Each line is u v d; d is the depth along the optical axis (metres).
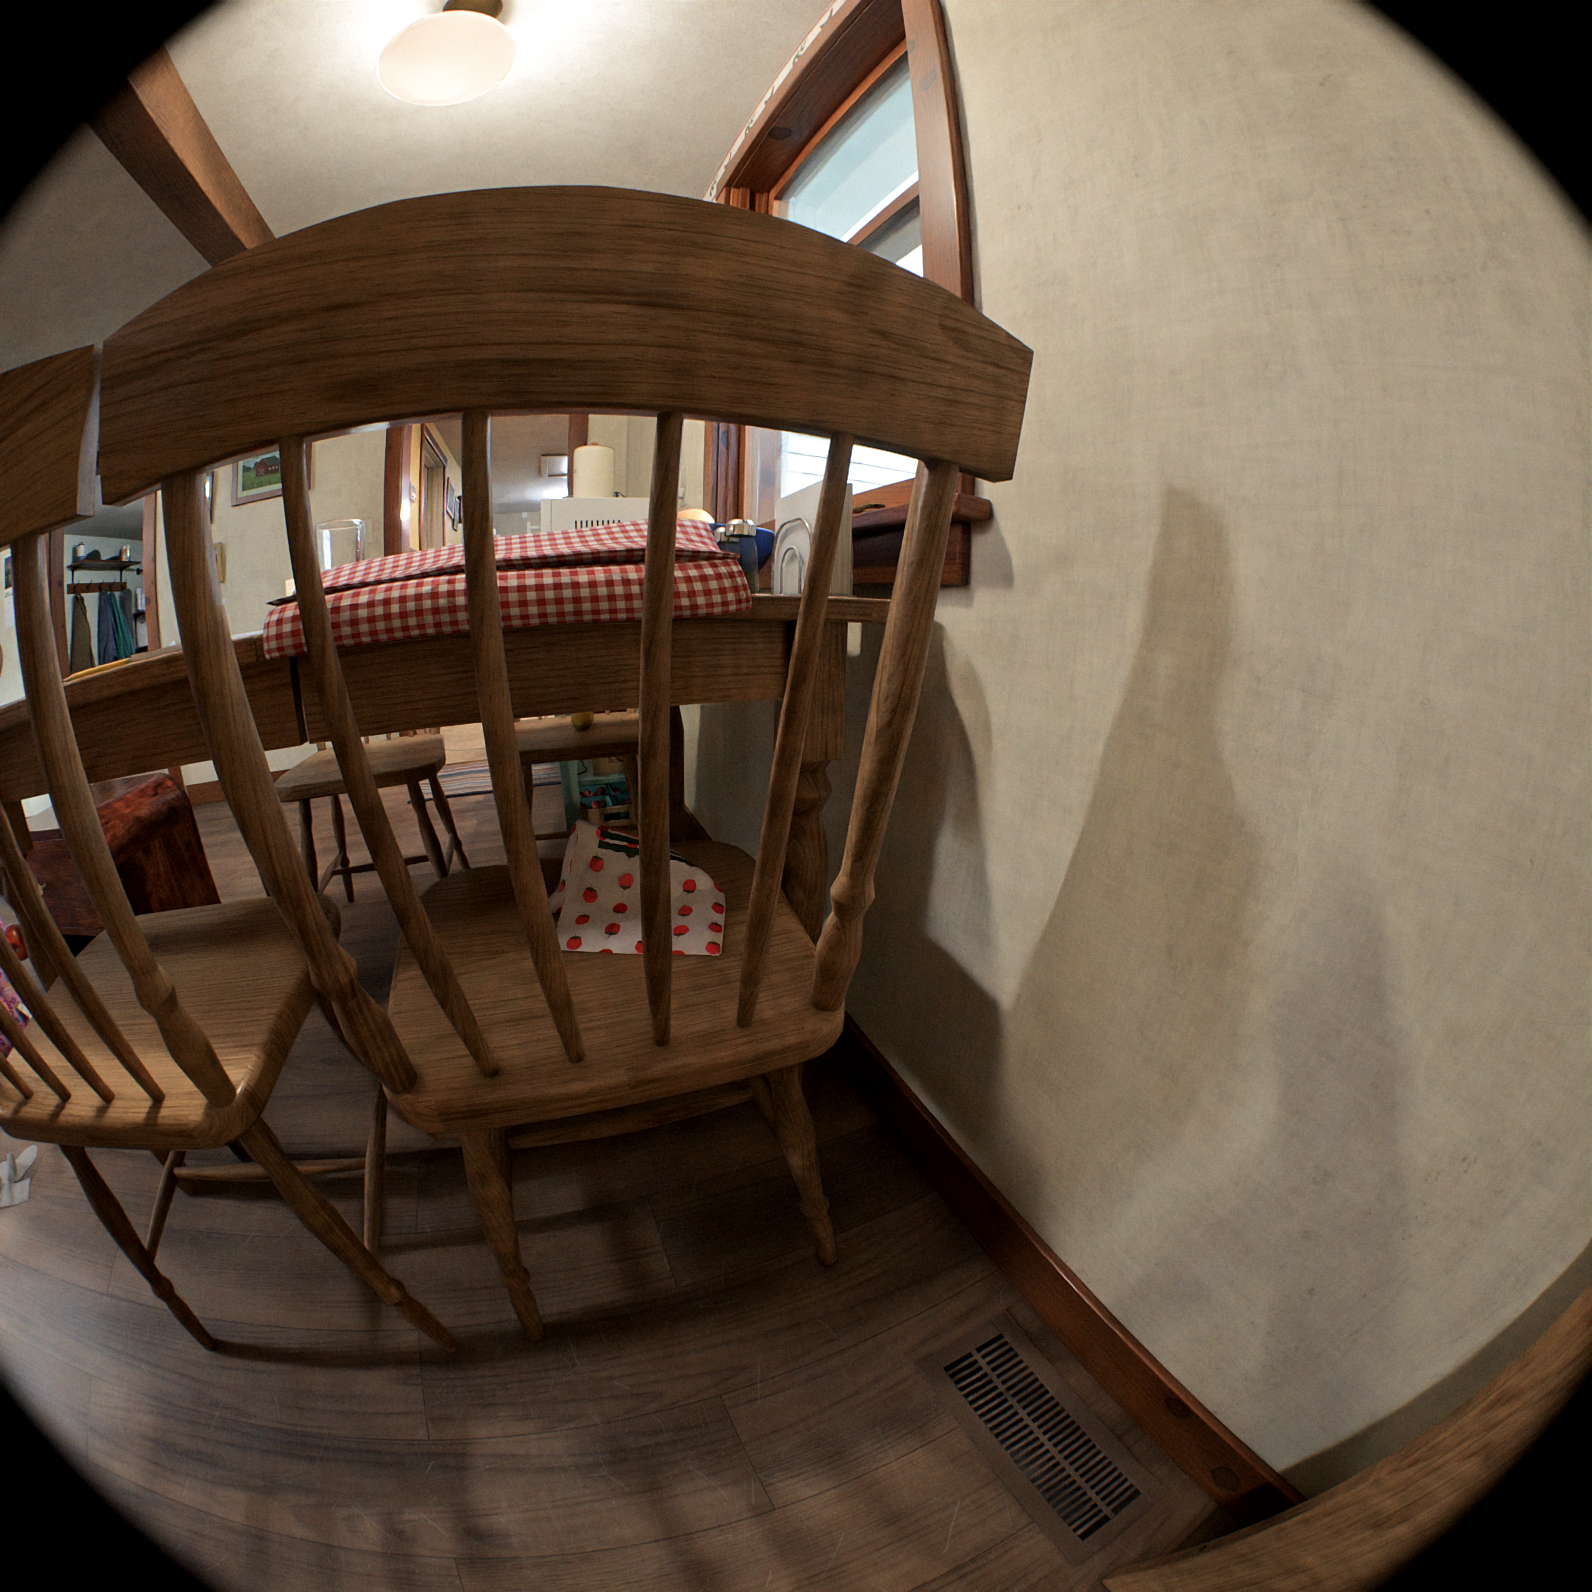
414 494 2.480
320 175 0.541
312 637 0.175
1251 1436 0.187
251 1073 0.276
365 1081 0.763
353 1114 0.690
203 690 0.163
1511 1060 0.123
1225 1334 0.264
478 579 0.196
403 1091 0.303
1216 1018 0.333
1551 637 0.104
